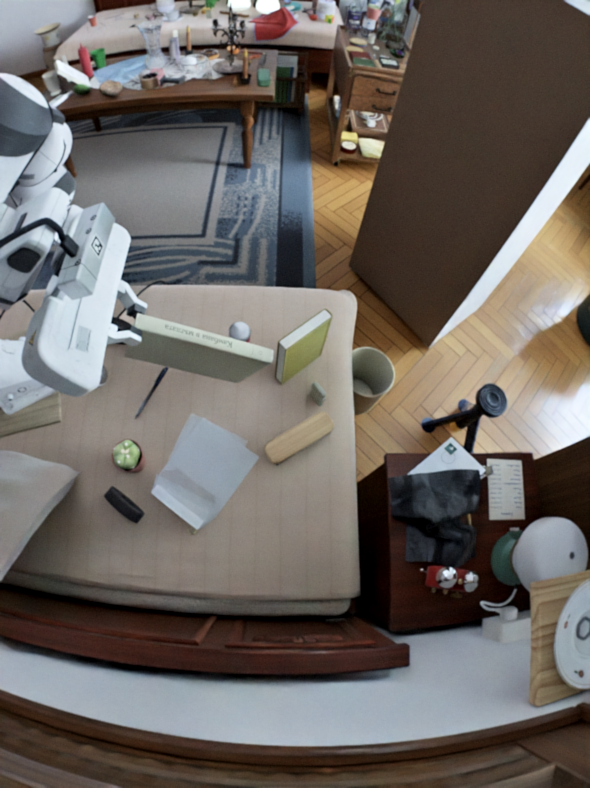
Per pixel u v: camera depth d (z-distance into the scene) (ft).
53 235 0.871
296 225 5.812
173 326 1.435
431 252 4.065
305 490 2.765
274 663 1.613
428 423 4.713
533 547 2.143
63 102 4.690
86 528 2.542
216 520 2.648
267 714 1.255
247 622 2.459
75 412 2.845
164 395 2.947
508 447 4.770
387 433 4.732
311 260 5.571
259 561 2.565
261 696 1.452
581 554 2.060
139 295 3.255
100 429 2.814
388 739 1.006
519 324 5.506
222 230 5.687
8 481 2.005
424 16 2.235
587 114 1.853
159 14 6.169
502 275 4.618
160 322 1.413
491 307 5.568
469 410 4.257
